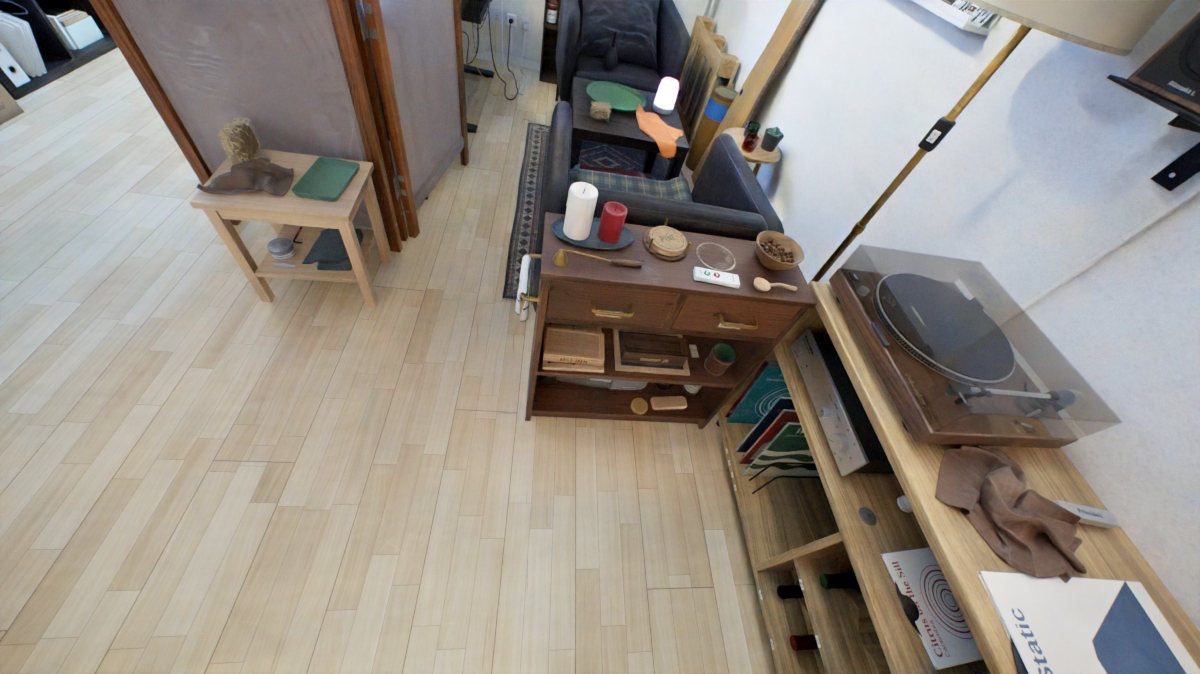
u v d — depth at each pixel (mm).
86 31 2184
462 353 1538
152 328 1362
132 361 1285
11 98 1801
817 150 1754
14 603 917
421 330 1564
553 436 1409
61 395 1188
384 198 1571
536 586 1133
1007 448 834
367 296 1531
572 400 1422
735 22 2674
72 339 1289
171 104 1342
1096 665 601
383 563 1096
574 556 1197
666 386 1508
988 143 1081
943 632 794
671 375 1276
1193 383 714
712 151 1593
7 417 1129
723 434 1450
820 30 1809
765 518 1286
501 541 1183
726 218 1091
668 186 1691
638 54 2503
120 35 1180
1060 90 939
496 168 2315
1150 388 763
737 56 2599
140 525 1044
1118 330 811
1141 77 664
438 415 1374
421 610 1051
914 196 1280
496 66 3140
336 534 1115
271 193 1231
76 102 1959
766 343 1156
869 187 1458
